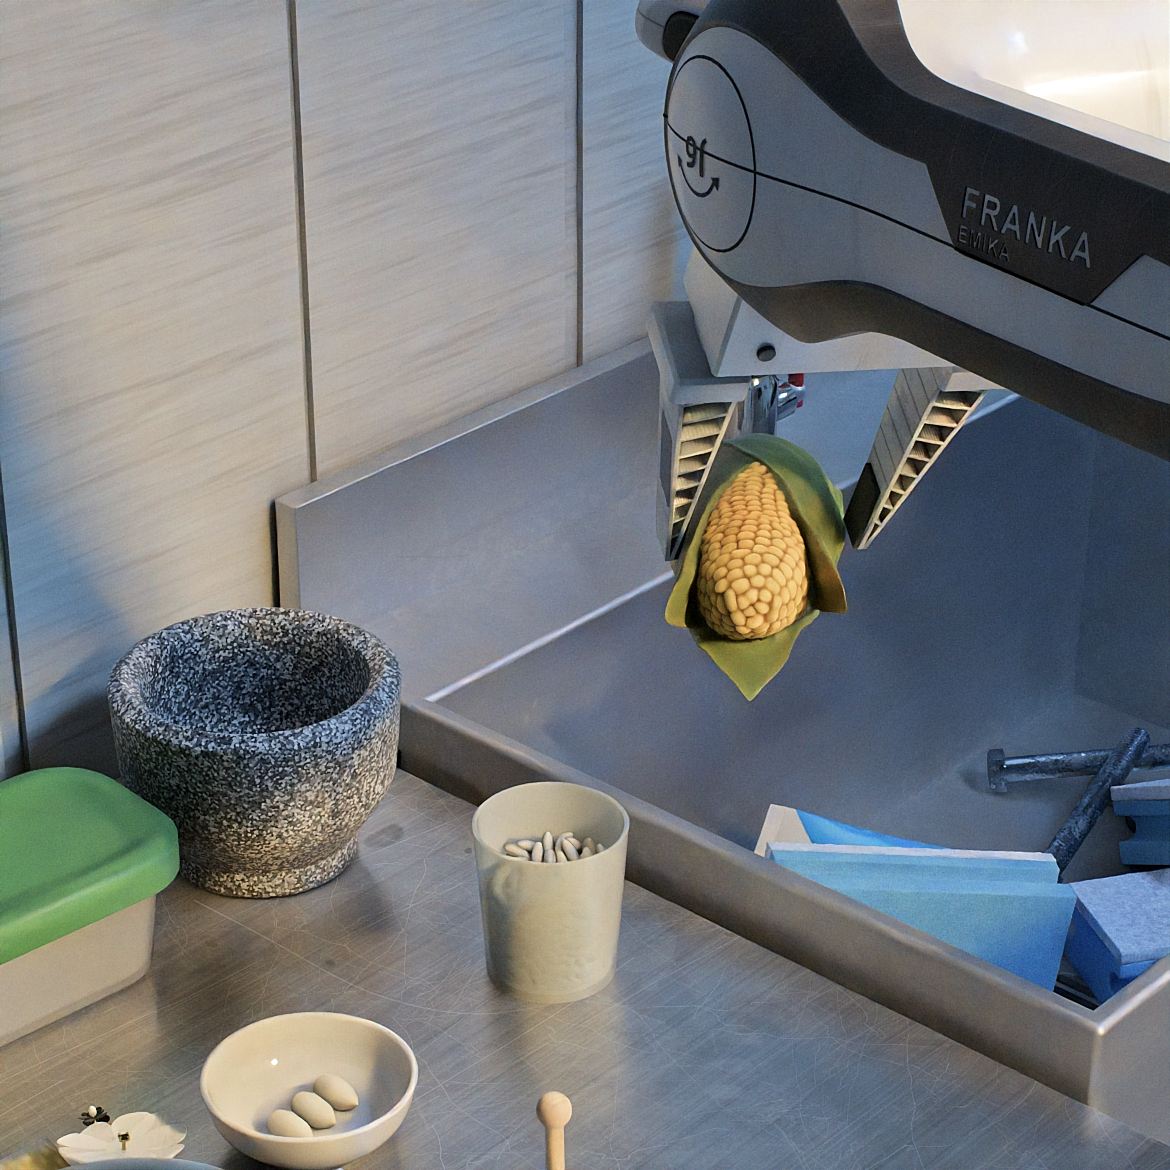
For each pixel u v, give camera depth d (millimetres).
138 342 1362
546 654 1500
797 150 712
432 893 1346
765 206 725
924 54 703
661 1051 1241
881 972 1278
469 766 1421
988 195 662
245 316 1407
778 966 1295
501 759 1403
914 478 1042
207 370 1400
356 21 1401
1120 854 1749
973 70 703
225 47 1345
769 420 1628
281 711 1399
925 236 682
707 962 1298
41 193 1293
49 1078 1225
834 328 736
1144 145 642
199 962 1298
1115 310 633
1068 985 1654
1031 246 651
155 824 1270
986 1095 1215
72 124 1294
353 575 1491
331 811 1310
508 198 1520
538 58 1504
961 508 1755
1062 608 1884
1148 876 1655
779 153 716
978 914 1585
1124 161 634
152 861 1247
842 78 702
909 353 964
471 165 1492
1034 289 654
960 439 1730
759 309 758
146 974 1290
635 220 1602
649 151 1593
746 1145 1186
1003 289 663
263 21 1358
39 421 1332
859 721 1744
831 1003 1271
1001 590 1820
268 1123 1175
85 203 1313
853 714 1737
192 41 1330
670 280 1641
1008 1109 1207
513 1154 1181
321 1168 1156
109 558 1390
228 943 1311
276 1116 1174
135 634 1418
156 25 1311
